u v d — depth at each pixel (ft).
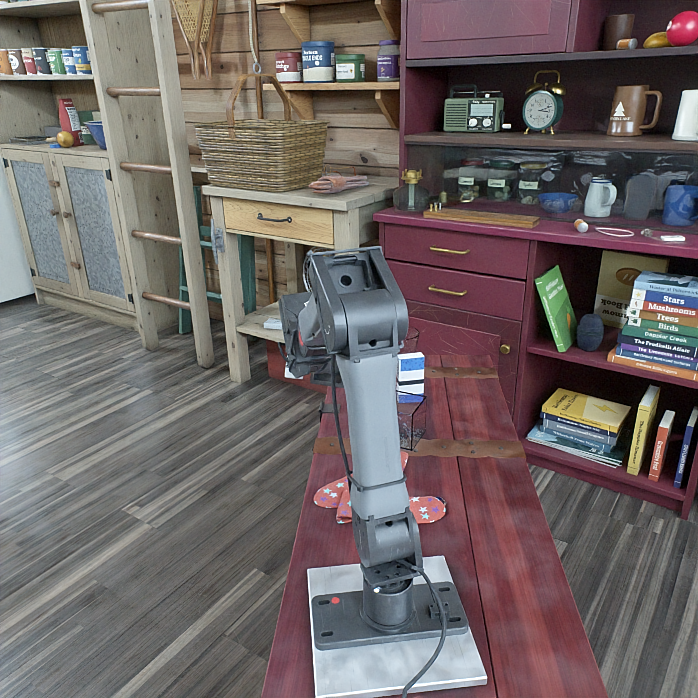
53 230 10.464
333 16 7.477
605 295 6.393
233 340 8.167
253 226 7.251
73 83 10.559
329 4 7.479
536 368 6.475
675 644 4.495
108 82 8.028
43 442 7.149
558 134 6.008
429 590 2.634
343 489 3.391
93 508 6.025
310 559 2.919
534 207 6.447
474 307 6.169
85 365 9.054
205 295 8.530
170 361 9.118
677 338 5.265
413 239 6.300
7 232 11.238
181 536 5.622
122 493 6.229
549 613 2.608
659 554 5.308
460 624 2.472
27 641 4.637
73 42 10.203
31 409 7.874
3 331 10.358
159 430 7.326
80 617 4.820
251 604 4.883
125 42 8.758
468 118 6.385
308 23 7.667
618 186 6.296
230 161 7.003
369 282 2.419
